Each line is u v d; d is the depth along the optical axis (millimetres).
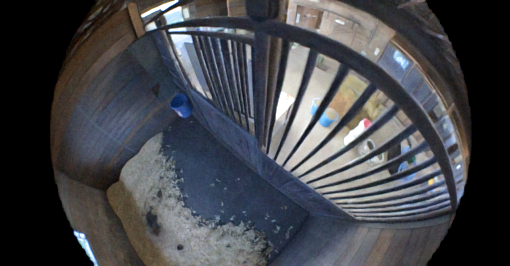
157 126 2301
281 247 1482
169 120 2538
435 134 86
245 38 392
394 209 333
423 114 109
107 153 1246
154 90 1773
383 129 2666
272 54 379
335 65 3730
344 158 2260
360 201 542
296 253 1077
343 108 2415
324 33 3076
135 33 827
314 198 1040
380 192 361
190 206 1770
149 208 1606
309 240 1126
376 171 323
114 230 760
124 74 1084
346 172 2109
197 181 2010
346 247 578
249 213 1785
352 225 735
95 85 623
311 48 232
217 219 1703
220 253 1385
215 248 1426
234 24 291
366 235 501
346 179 506
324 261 626
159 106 2107
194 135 2474
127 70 1099
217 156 2265
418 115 119
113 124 1253
